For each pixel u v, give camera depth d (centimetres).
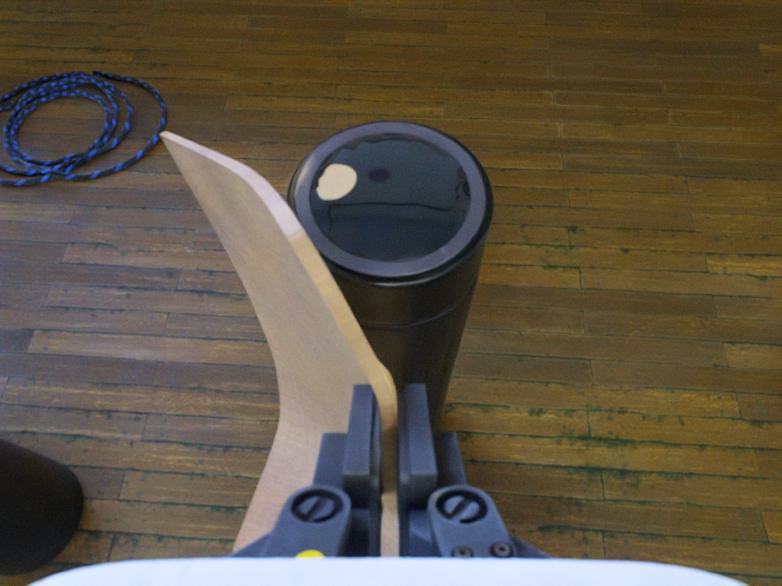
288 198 17.6
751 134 49.2
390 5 58.0
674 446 36.8
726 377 38.9
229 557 9.8
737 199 46.0
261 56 54.7
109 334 41.0
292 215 11.4
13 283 43.1
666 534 34.3
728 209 45.5
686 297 41.9
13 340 40.9
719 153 48.3
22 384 39.3
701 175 47.2
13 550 30.1
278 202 12.4
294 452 36.0
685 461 36.3
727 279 42.5
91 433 37.6
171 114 51.2
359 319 18.4
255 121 50.7
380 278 16.2
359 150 18.3
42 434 37.6
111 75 53.0
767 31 55.5
